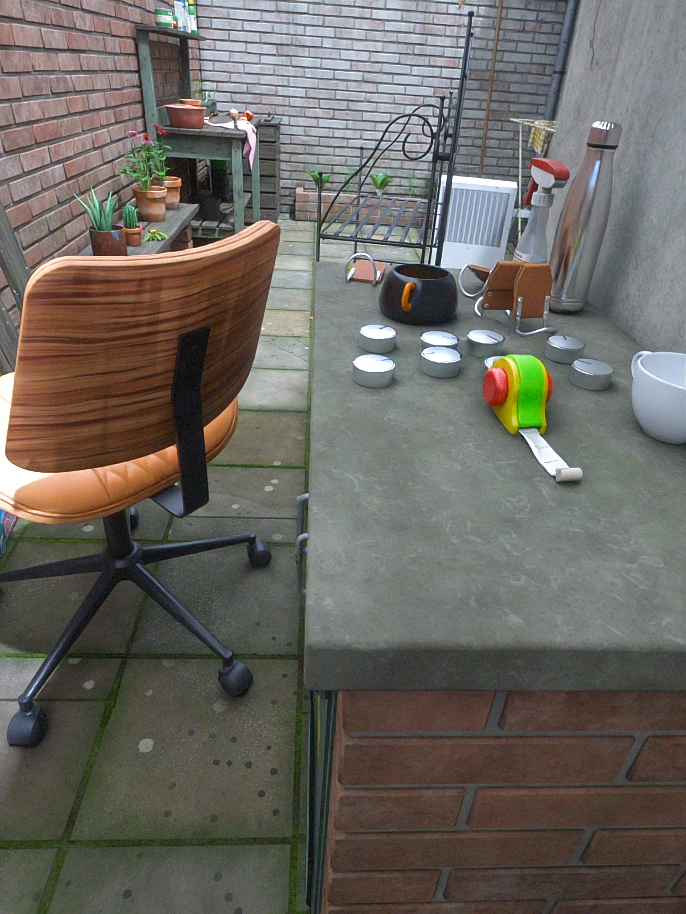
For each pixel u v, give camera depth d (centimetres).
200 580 160.2
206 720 126.4
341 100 517.1
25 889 99.0
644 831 56.1
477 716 44.8
